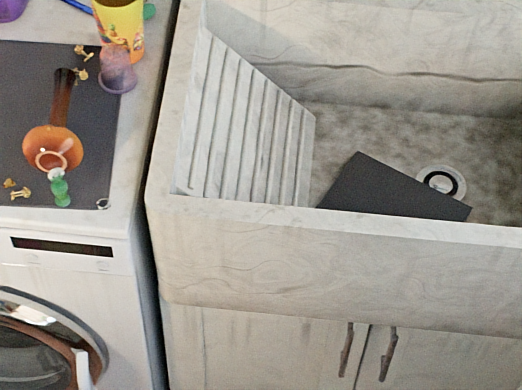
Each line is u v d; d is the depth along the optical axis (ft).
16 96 5.020
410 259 4.726
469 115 5.949
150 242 5.449
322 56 5.649
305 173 5.675
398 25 5.407
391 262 4.766
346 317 5.305
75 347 5.461
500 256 4.628
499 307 5.048
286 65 5.735
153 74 5.143
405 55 5.586
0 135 4.890
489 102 5.843
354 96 5.898
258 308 5.313
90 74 5.114
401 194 5.616
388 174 5.686
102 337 5.619
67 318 5.397
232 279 5.063
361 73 5.734
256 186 5.261
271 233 4.642
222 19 5.488
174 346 6.044
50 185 4.748
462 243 4.561
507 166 5.784
